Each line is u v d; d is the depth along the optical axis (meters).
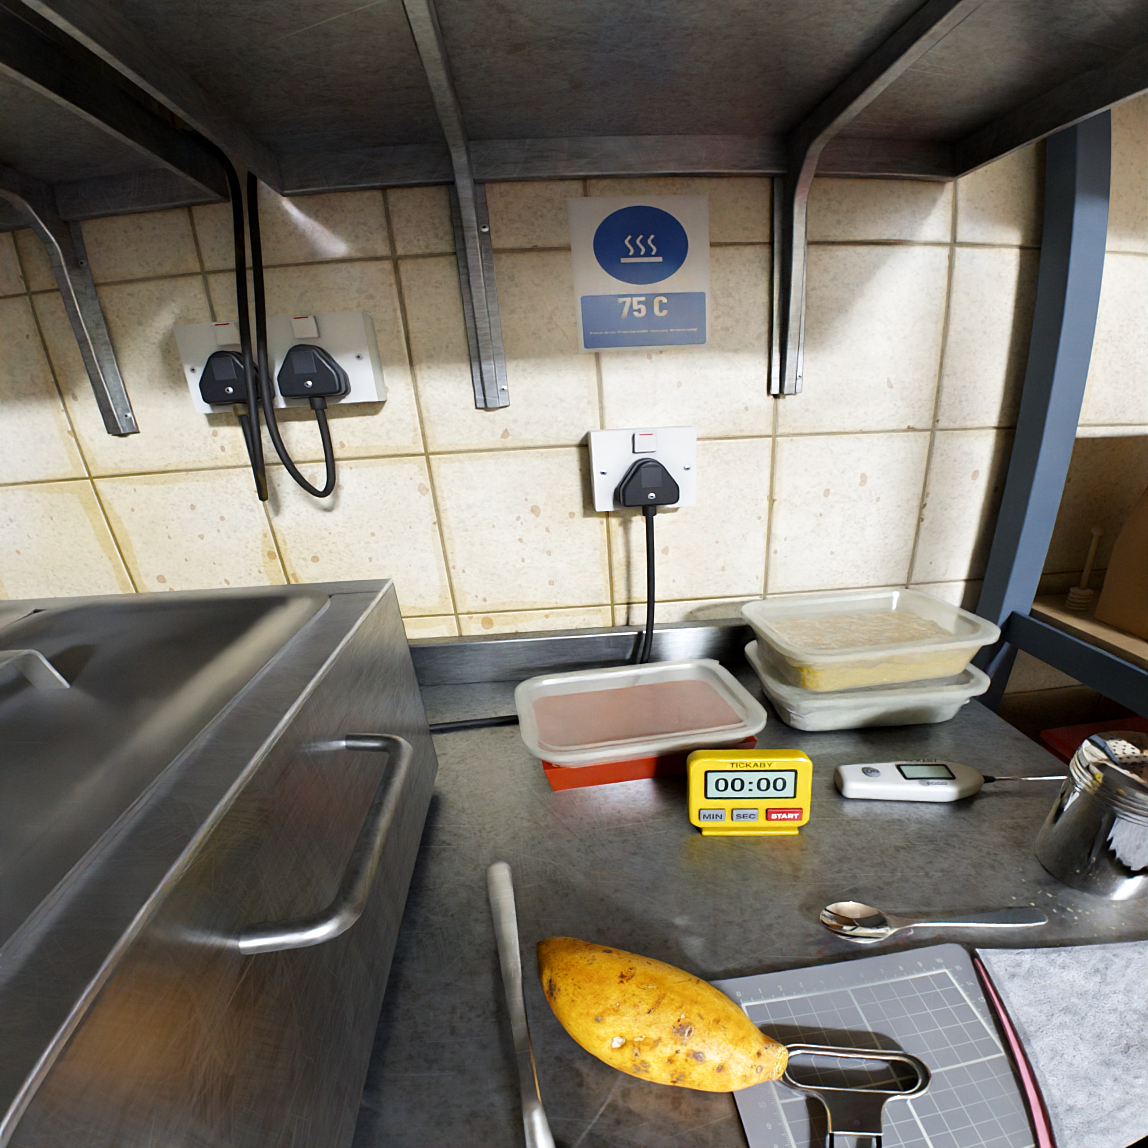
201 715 0.195
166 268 0.437
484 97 0.335
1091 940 0.248
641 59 0.297
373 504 0.529
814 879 0.313
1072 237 0.413
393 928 0.272
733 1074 0.189
